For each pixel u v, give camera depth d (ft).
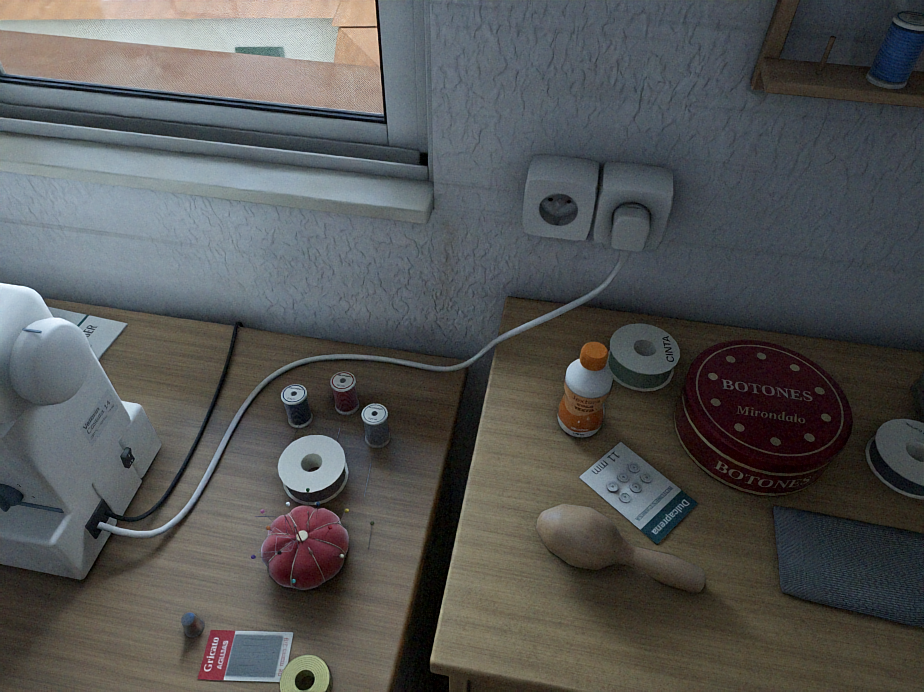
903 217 2.229
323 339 3.046
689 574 1.868
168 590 2.268
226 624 2.195
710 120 2.114
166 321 3.108
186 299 3.186
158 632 2.176
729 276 2.525
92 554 2.283
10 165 2.649
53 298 3.365
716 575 1.947
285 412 2.769
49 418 1.986
